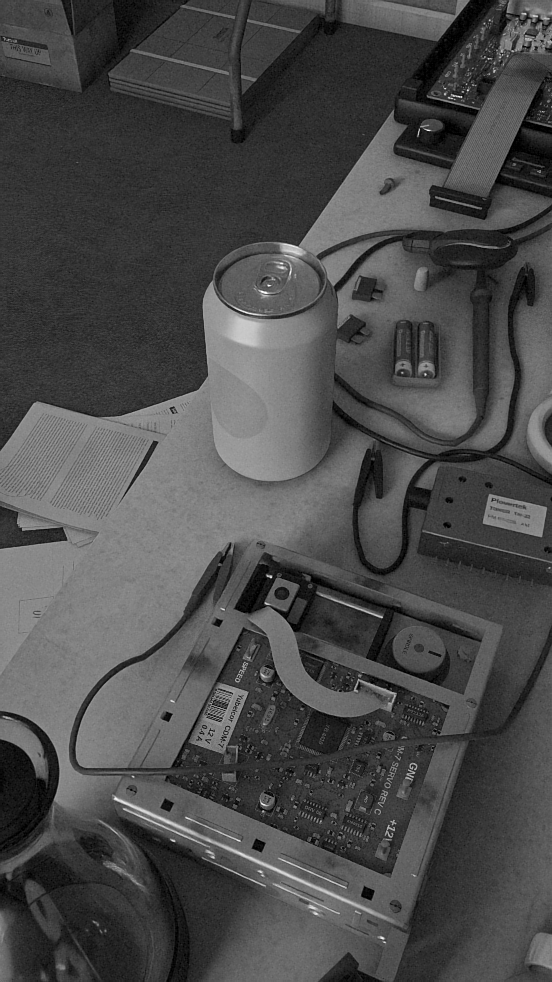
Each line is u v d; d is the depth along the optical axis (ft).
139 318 5.615
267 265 1.528
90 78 7.228
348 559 1.641
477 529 1.591
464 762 1.415
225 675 1.380
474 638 1.474
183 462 1.779
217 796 1.270
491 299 2.022
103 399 5.211
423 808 1.248
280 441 1.628
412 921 1.279
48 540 4.630
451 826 1.357
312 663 1.385
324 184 6.429
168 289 5.774
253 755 1.304
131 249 6.016
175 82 6.983
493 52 2.570
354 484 1.743
